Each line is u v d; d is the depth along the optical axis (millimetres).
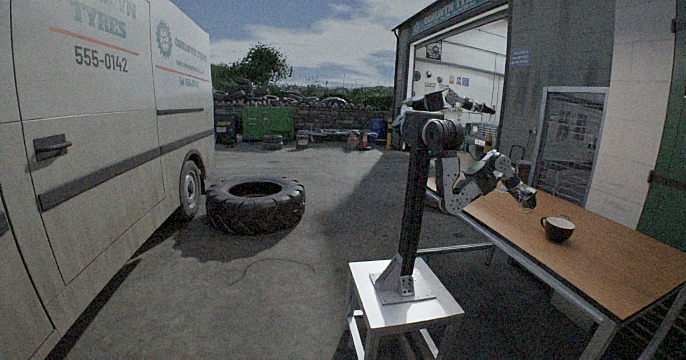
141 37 1469
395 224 2910
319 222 2873
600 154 1273
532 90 3346
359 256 2239
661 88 890
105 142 1162
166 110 1916
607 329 507
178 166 2221
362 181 4562
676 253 728
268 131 8571
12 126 588
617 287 589
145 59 1551
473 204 1305
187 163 2533
